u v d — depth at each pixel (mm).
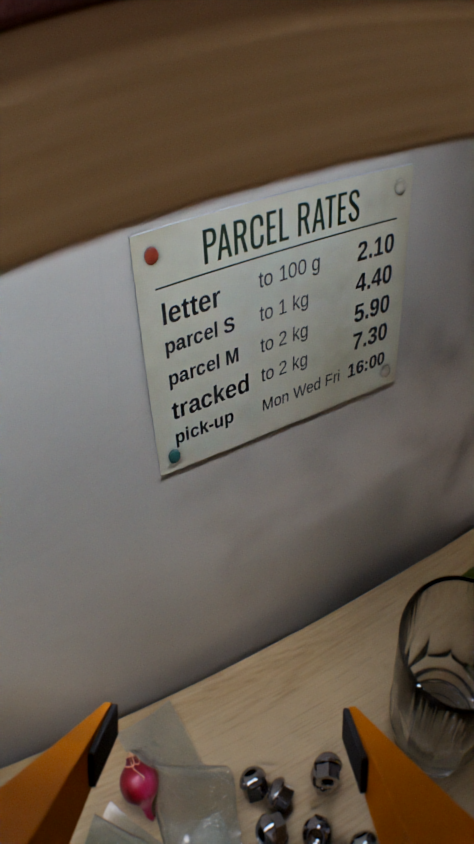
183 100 66
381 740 152
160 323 375
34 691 492
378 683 525
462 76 79
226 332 398
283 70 69
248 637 580
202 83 66
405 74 75
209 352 400
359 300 433
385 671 532
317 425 480
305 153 75
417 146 82
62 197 65
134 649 518
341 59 71
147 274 355
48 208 65
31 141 61
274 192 367
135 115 64
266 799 452
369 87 74
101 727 163
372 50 72
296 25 67
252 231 371
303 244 391
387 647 549
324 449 496
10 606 436
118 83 62
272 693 530
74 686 510
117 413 396
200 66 65
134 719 522
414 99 78
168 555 479
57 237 67
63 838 123
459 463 595
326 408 471
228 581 526
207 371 407
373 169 388
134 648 518
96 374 376
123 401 394
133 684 542
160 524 459
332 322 432
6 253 66
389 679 527
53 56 64
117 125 64
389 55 73
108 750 164
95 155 65
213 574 513
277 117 71
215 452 444
